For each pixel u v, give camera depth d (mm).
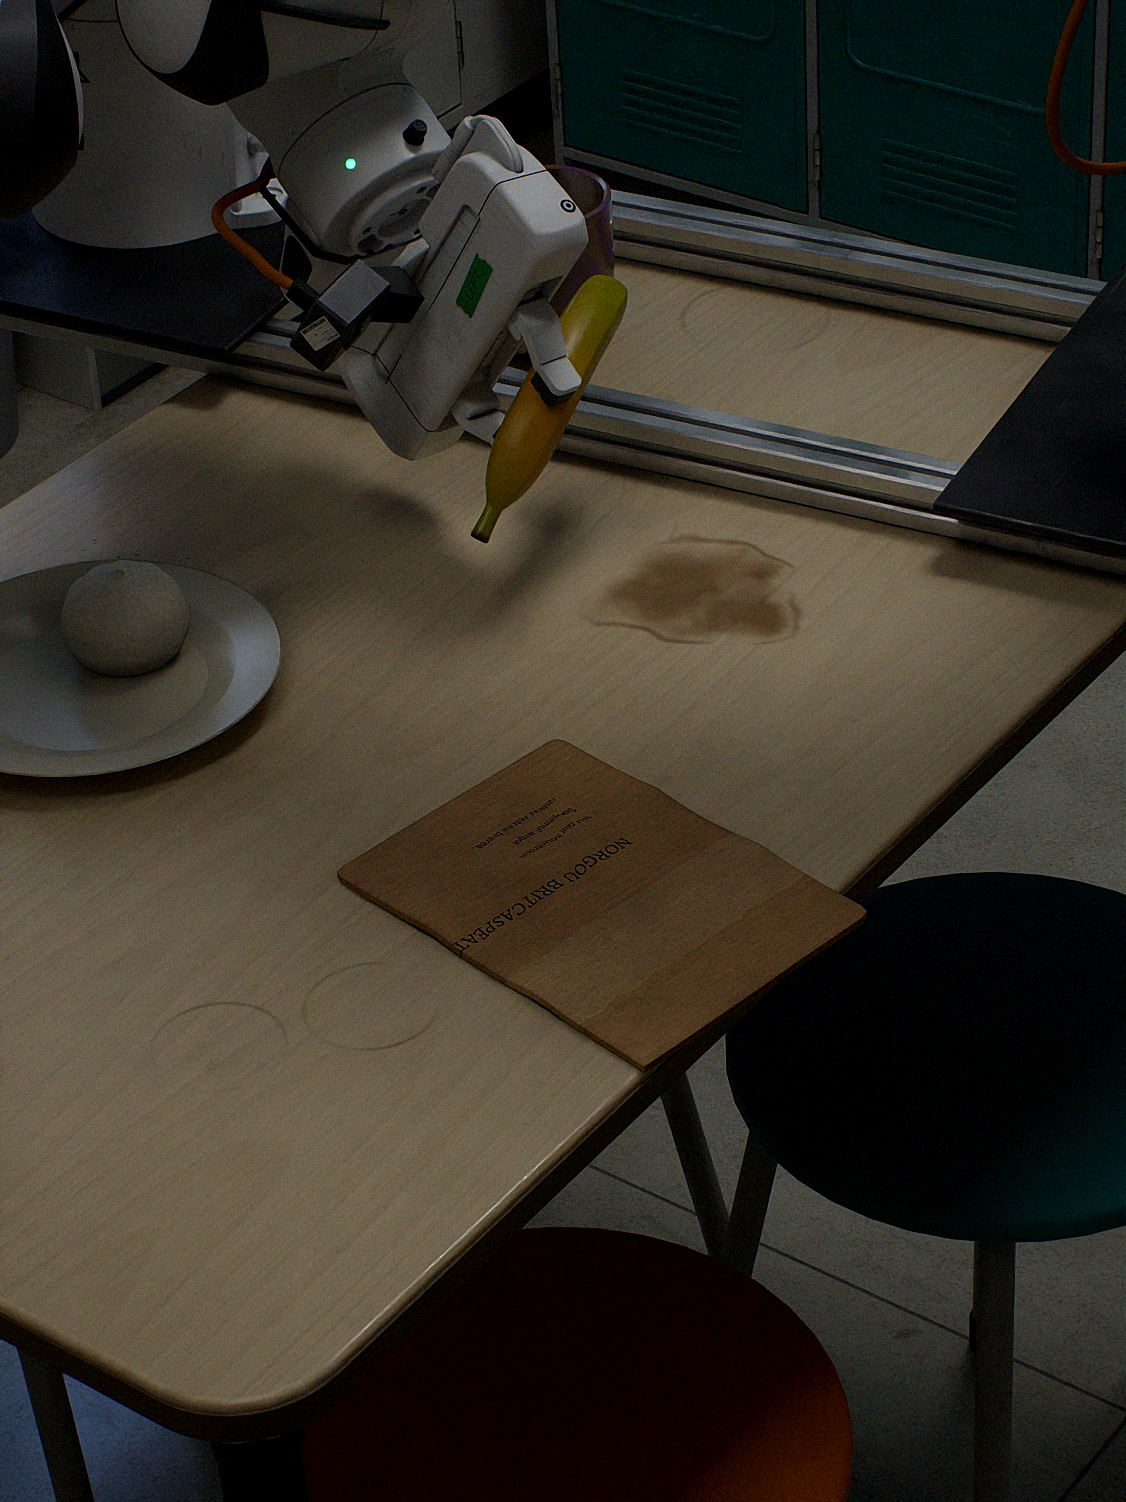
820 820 1750
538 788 1775
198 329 2103
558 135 3799
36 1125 1599
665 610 1904
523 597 1922
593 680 1856
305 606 1927
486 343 1876
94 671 1876
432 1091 1604
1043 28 3361
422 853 1737
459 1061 1619
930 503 1939
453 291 1879
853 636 1876
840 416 2057
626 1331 1886
